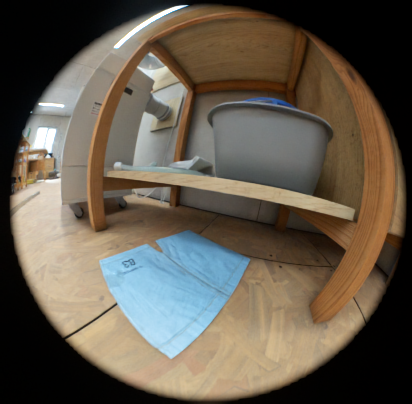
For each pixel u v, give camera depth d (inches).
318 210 4.08
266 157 5.98
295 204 4.54
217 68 13.28
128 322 2.75
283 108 4.31
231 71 13.66
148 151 29.45
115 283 4.72
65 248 4.61
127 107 11.92
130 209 19.02
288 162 5.55
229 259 9.85
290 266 8.75
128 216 15.78
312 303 3.66
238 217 23.49
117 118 11.32
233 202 23.24
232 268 8.65
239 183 5.38
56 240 4.42
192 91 19.52
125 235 10.65
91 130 8.30
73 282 2.76
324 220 6.19
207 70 14.13
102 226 10.04
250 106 5.18
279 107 4.37
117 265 6.26
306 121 4.19
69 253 4.52
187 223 17.44
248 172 6.67
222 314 4.53
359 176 3.16
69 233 6.57
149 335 2.47
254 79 14.57
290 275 7.49
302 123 4.37
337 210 3.58
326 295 2.91
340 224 4.21
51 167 48.56
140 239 10.75
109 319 2.32
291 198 4.58
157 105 19.62
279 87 13.27
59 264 2.88
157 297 4.95
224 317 4.33
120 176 8.82
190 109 21.17
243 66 11.49
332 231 4.92
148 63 16.20
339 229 4.21
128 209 18.81
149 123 28.22
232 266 8.91
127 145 15.09
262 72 11.72
